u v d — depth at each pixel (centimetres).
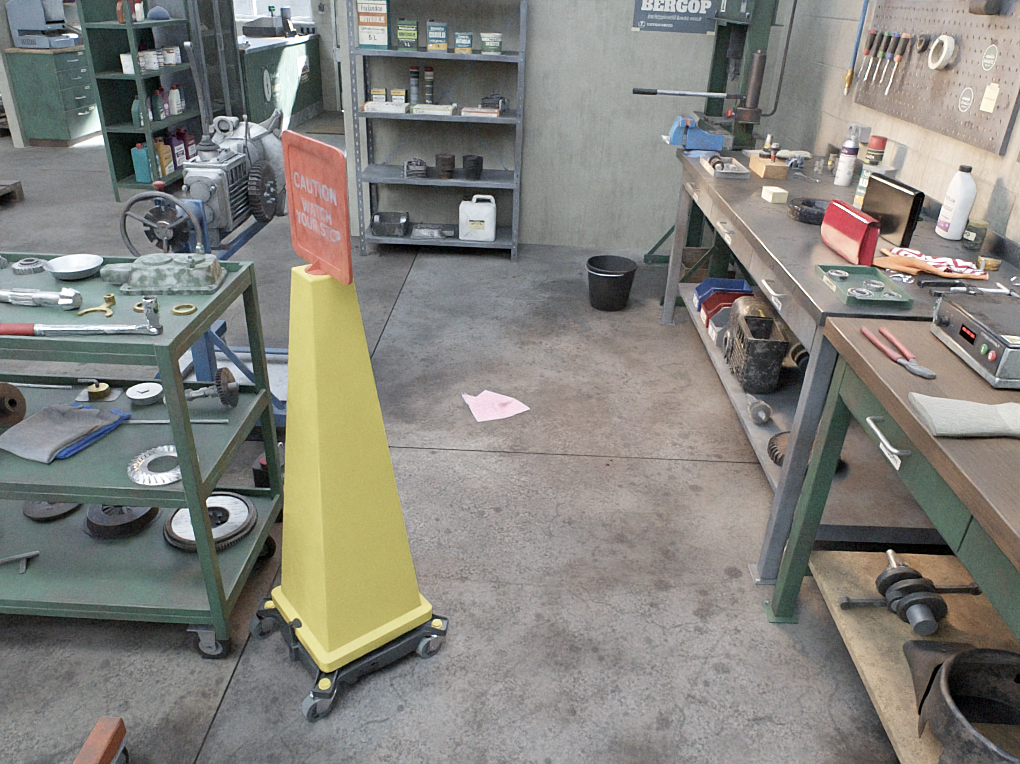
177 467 169.8
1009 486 117.2
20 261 180.9
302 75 895.2
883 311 182.3
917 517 221.3
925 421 133.0
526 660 196.1
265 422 206.3
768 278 231.5
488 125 478.1
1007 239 223.9
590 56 457.6
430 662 194.1
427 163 490.1
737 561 234.1
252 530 206.1
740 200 276.0
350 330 153.5
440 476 267.8
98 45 529.7
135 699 179.7
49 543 198.1
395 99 455.3
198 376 262.2
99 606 176.9
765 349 275.2
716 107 441.7
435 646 194.2
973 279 207.5
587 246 515.1
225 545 199.2
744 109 363.4
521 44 416.9
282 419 270.0
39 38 695.4
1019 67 223.9
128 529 202.6
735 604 217.4
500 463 276.7
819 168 325.4
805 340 199.3
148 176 561.5
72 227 506.5
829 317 177.2
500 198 500.4
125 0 499.5
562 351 364.3
